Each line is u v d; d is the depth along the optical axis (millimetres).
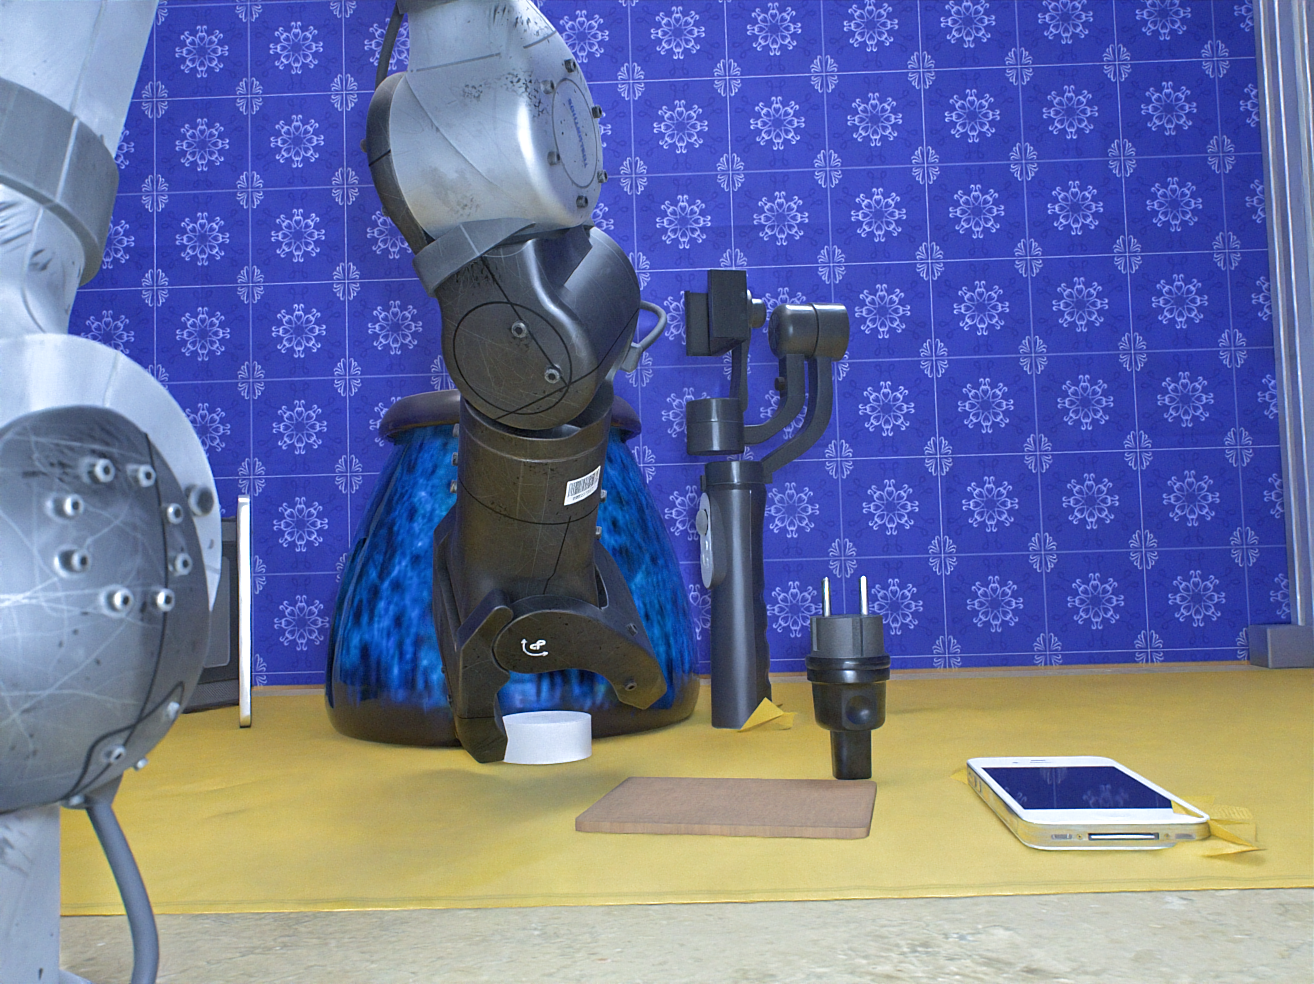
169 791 569
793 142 1065
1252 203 1051
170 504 185
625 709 694
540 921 348
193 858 433
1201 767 555
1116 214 1053
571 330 419
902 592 1037
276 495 1057
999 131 1061
